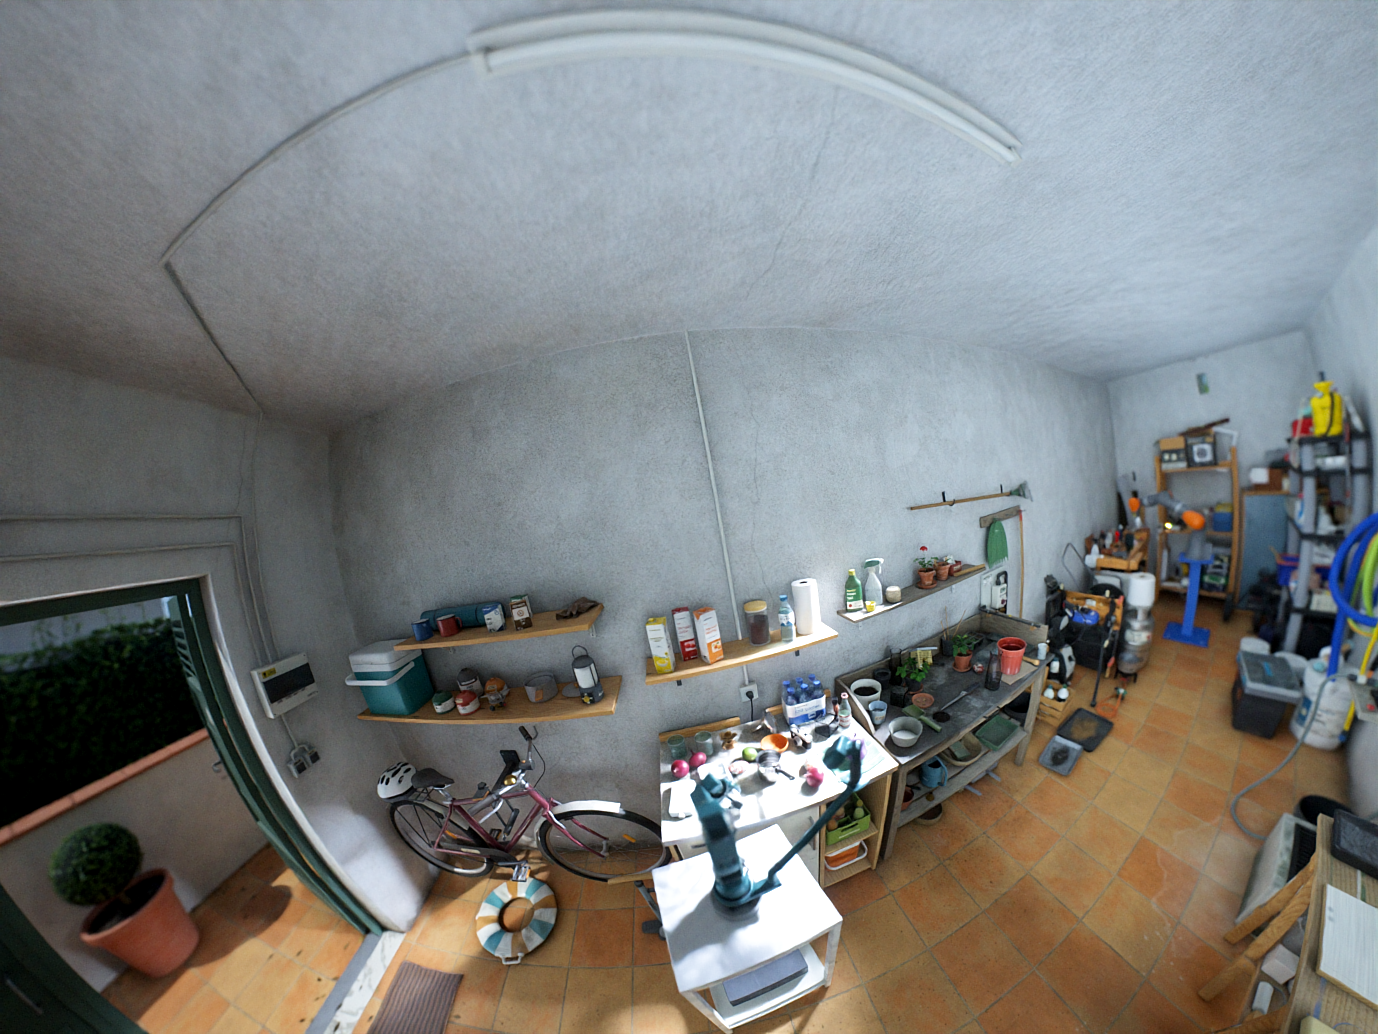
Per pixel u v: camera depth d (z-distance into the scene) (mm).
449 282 634
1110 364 1527
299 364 549
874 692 1368
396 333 717
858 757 627
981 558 1653
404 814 944
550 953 633
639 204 598
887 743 1047
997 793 1054
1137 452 1854
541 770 1288
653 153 446
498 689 1136
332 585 1025
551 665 1296
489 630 1029
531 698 1116
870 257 877
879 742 1076
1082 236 460
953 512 1596
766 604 1431
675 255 835
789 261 917
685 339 1349
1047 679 1490
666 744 1311
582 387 1291
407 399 1143
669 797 972
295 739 553
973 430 1618
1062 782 859
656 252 806
